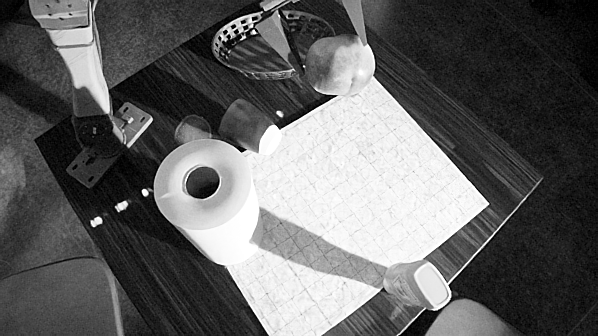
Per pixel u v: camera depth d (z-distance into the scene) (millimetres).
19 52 1839
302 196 722
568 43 1897
